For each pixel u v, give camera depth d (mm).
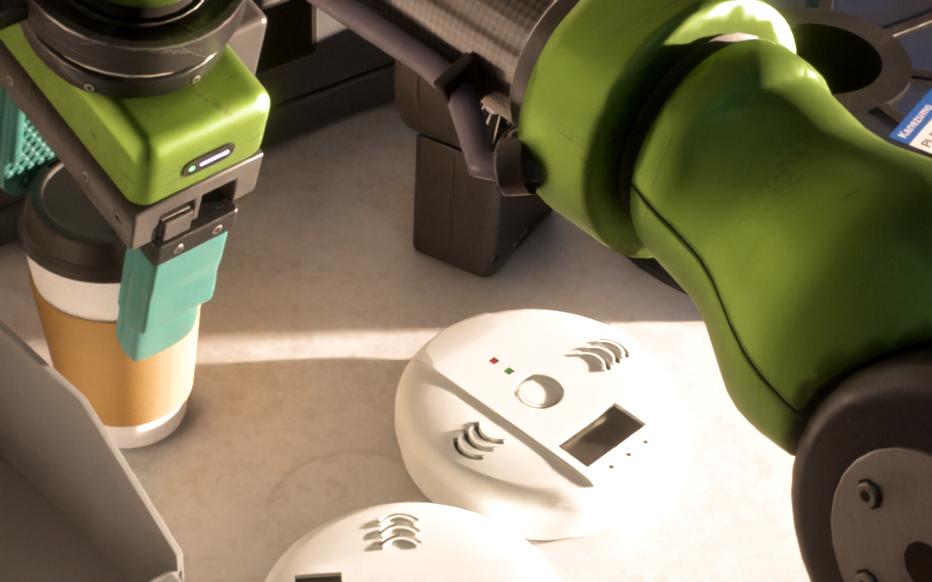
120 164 632
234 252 890
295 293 872
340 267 886
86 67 618
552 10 444
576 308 875
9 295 861
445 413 785
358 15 482
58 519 764
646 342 861
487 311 870
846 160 407
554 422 783
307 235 901
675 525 784
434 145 854
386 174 937
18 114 712
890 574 388
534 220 904
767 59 423
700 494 797
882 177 401
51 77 643
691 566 768
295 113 938
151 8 610
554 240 908
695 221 417
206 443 803
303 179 931
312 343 849
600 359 811
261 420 814
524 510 760
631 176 429
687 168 417
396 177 936
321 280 879
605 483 764
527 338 818
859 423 383
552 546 772
